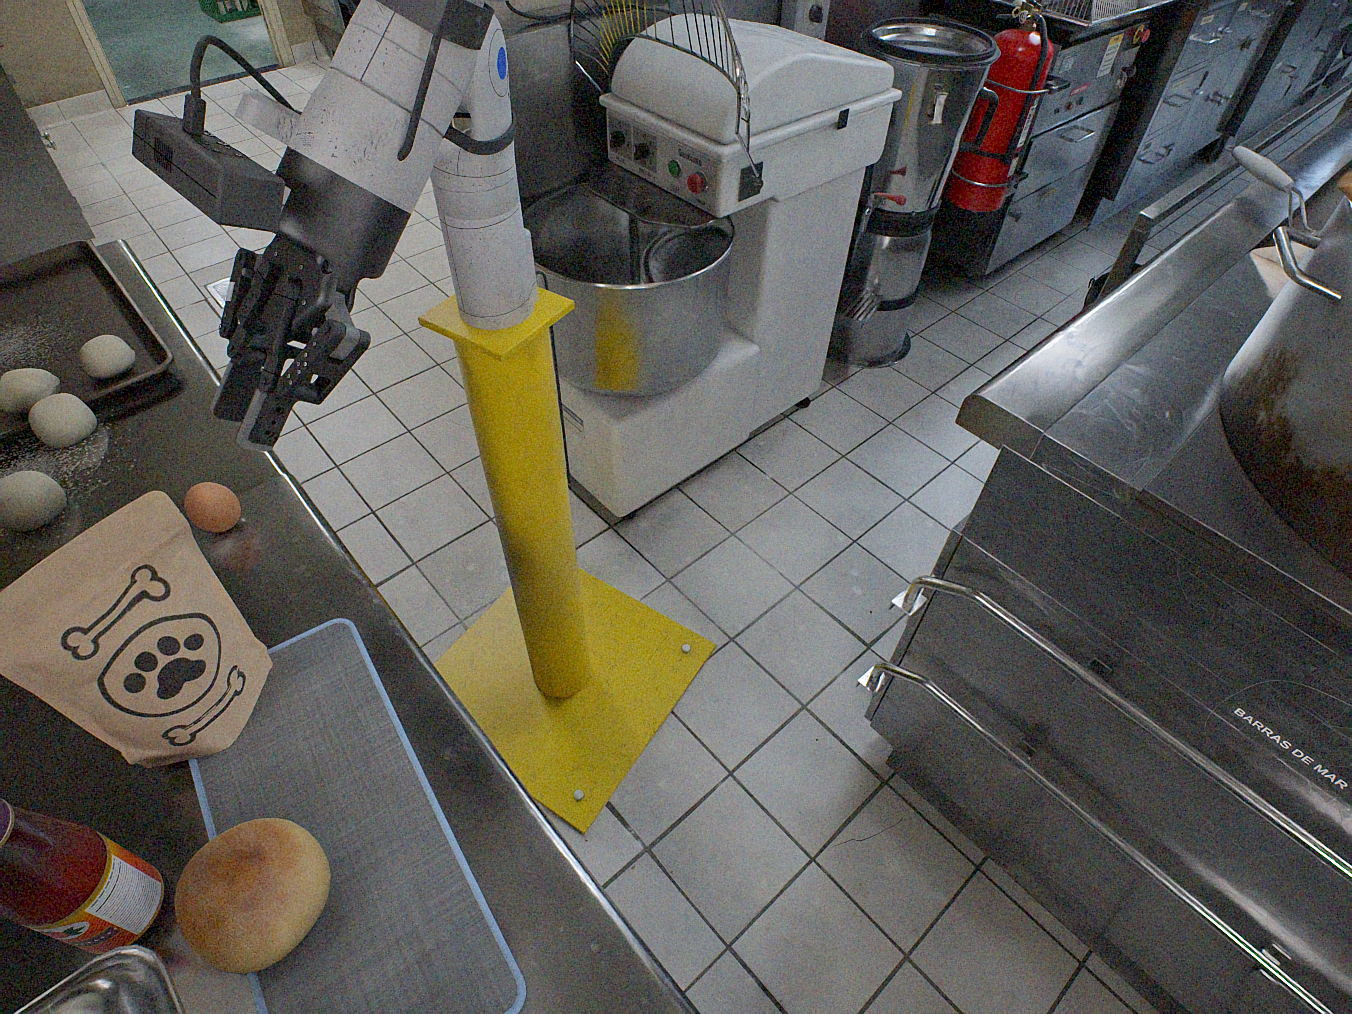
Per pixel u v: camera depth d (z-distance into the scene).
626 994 0.456
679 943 1.259
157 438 0.782
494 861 0.507
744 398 1.902
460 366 0.944
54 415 0.749
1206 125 3.195
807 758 1.490
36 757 0.543
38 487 0.685
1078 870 1.131
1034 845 1.187
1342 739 0.709
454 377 2.277
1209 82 2.889
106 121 3.629
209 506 0.659
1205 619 0.766
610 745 1.485
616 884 1.321
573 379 1.572
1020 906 1.308
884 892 1.321
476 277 0.836
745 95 1.301
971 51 1.829
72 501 0.718
